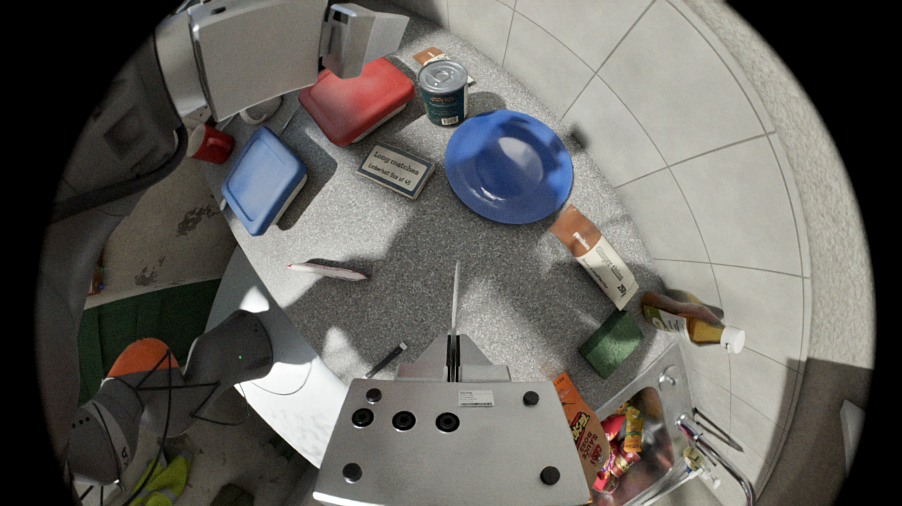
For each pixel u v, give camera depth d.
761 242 0.112
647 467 0.571
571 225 0.310
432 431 0.075
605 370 0.370
